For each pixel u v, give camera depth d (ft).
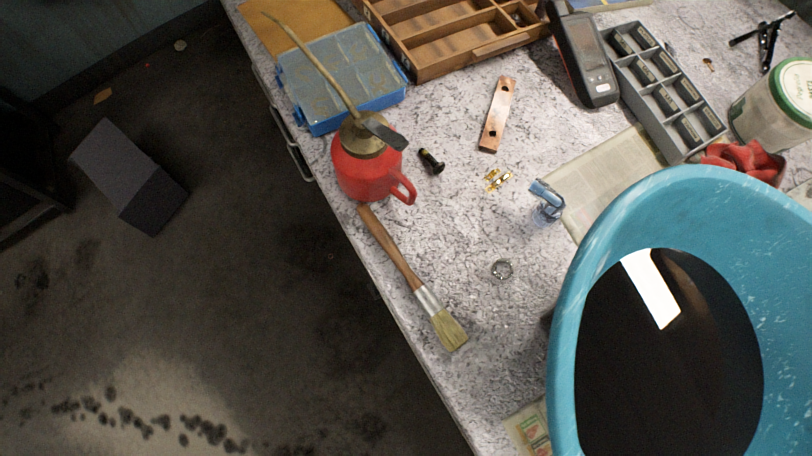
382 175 1.402
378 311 4.421
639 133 1.717
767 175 1.549
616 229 0.945
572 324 0.872
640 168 1.663
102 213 4.713
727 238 1.157
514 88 1.769
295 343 4.313
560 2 1.624
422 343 1.462
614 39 1.828
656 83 1.689
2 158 3.863
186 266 4.532
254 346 4.295
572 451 0.793
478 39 1.818
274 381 4.195
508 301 1.501
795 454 0.983
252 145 4.973
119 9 4.487
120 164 4.027
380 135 1.210
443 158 1.661
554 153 1.677
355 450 4.007
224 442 3.990
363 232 1.572
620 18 1.947
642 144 1.700
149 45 5.297
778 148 1.605
